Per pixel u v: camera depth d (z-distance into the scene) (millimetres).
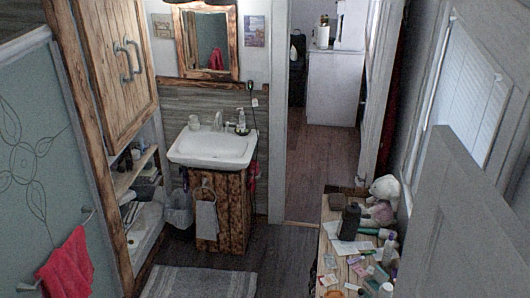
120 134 2562
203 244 3330
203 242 3319
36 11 1909
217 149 3115
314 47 4717
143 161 3024
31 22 1943
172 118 3241
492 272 646
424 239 920
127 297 2913
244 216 3208
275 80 2930
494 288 641
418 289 973
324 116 5050
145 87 2865
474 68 1346
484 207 669
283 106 3025
